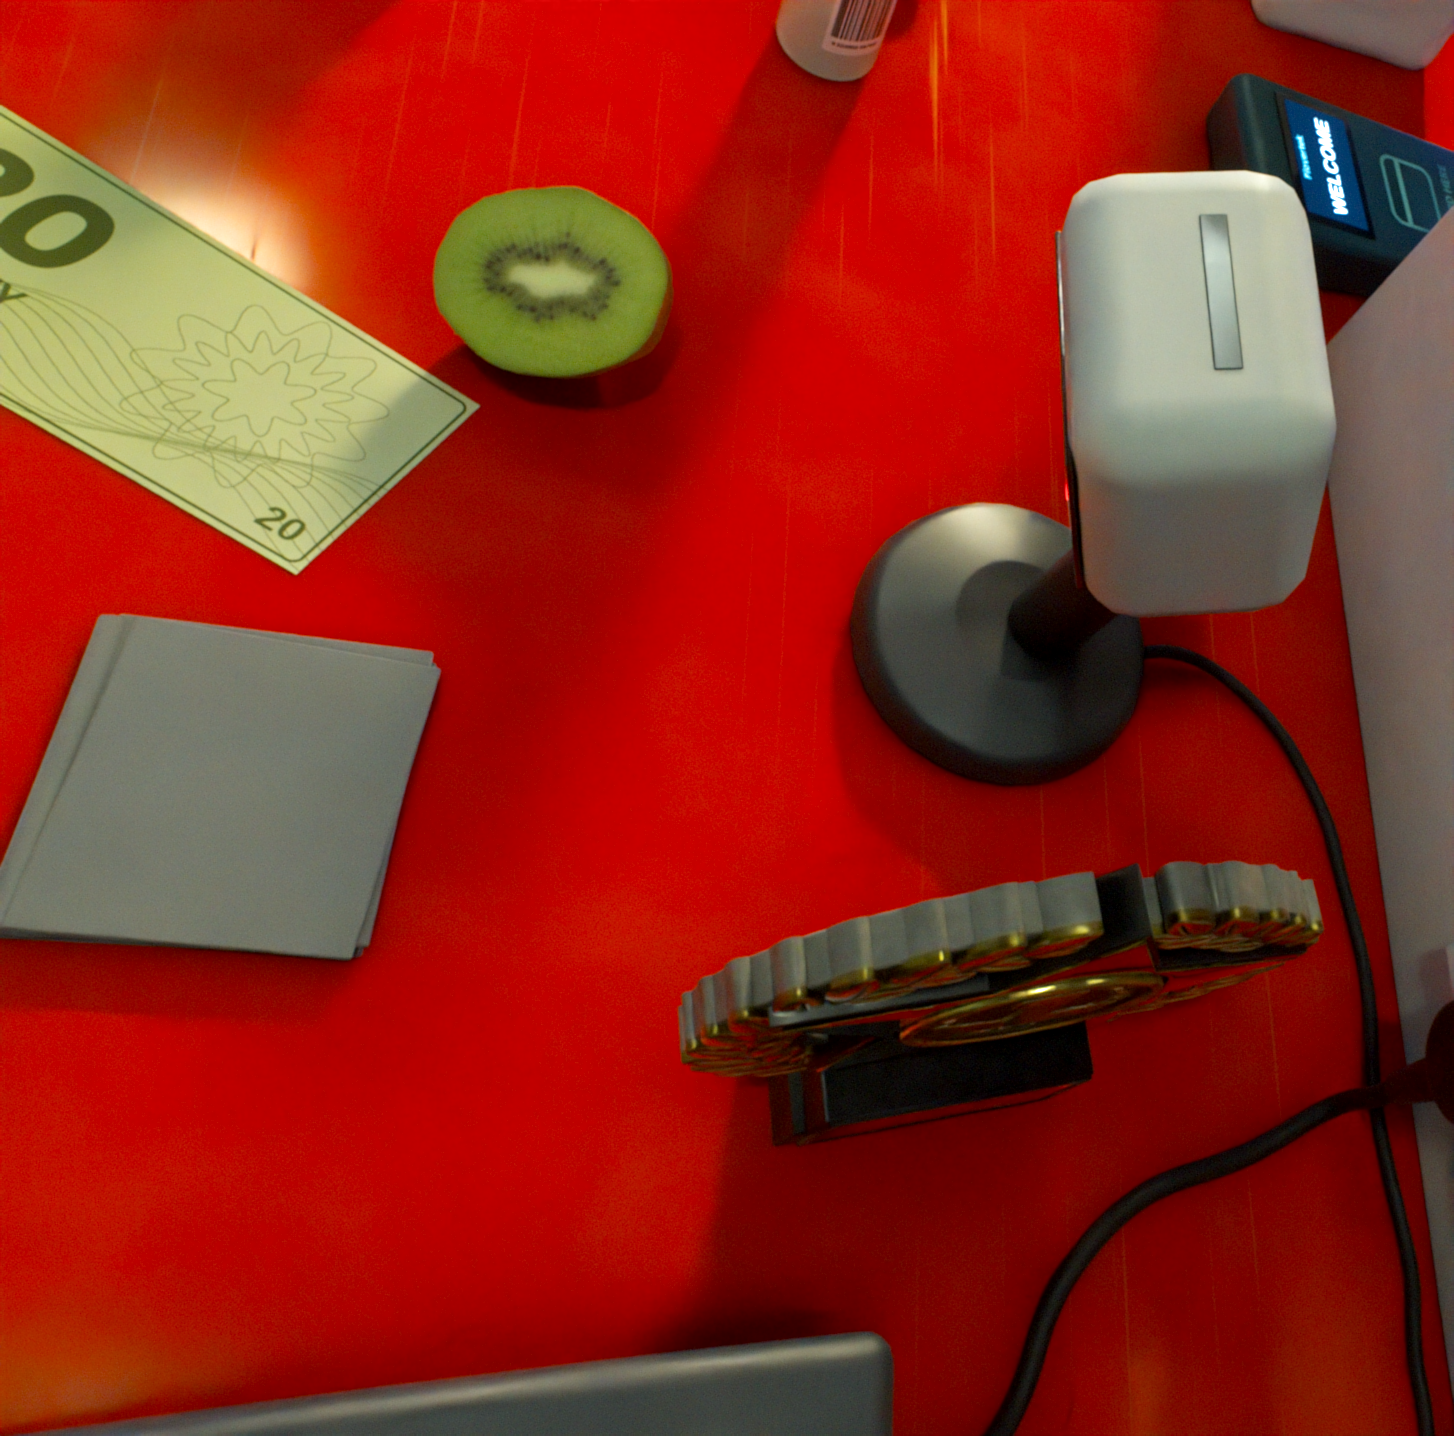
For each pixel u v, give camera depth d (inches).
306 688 13.95
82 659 13.36
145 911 12.68
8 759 12.93
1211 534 12.34
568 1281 13.11
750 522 17.00
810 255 19.00
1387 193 23.39
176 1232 12.10
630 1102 13.91
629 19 19.29
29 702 13.17
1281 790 18.80
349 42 17.31
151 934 12.63
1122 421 11.36
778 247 18.83
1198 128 23.55
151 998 12.65
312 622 14.44
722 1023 11.03
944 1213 14.76
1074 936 10.48
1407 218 23.41
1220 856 17.97
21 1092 12.05
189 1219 12.17
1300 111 22.89
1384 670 19.42
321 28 17.23
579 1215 13.35
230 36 16.68
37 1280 11.64
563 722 15.10
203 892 12.92
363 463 15.29
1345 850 18.86
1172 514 11.97
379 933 13.58
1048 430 19.56
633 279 15.80
